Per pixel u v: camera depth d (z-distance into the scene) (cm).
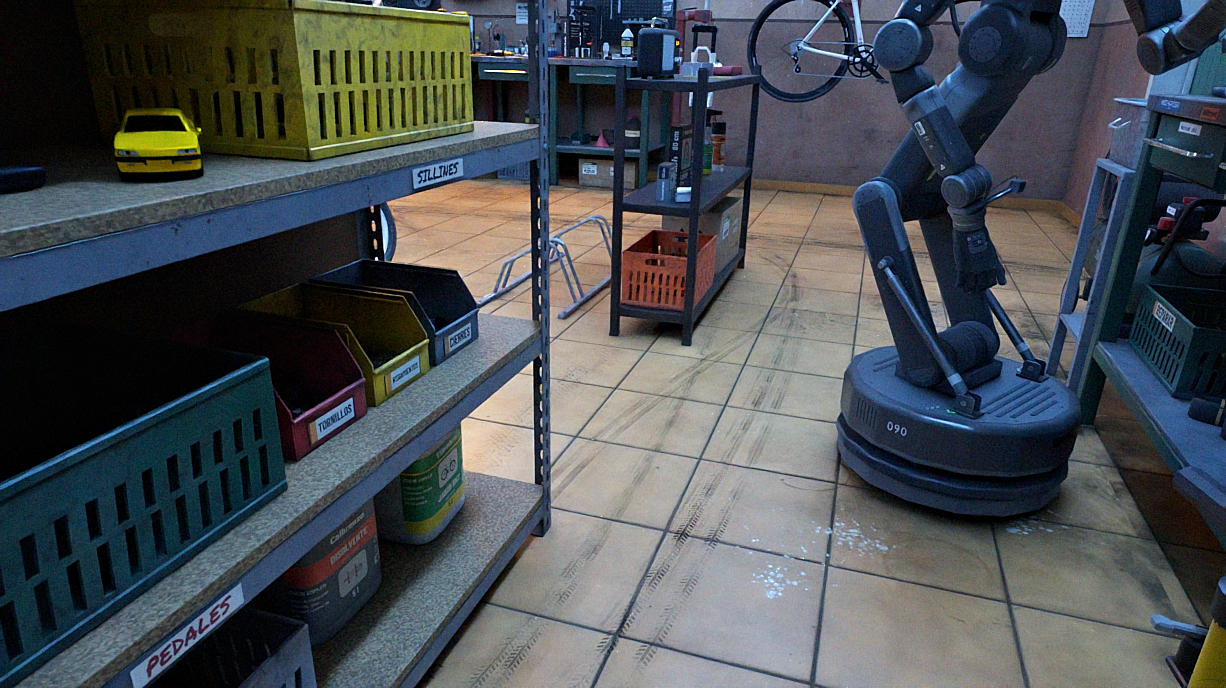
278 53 84.1
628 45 577.6
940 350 169.1
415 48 104.6
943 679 129.6
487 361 131.1
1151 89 388.0
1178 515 178.8
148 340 90.0
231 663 106.7
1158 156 184.0
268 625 101.5
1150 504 182.9
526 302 315.5
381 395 113.8
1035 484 168.3
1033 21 156.4
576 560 157.1
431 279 139.8
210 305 121.5
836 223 480.4
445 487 145.9
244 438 84.1
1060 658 134.9
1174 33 154.5
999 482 168.6
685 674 129.1
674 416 220.2
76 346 94.5
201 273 118.9
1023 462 164.1
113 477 69.4
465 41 117.1
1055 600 149.4
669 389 237.8
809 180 583.3
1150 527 174.2
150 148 71.5
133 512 71.9
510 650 133.2
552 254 371.6
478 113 648.1
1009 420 165.0
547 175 140.2
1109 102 457.7
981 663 133.3
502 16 613.9
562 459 195.5
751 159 354.6
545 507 163.2
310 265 142.3
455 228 439.4
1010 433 161.7
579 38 549.9
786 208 522.9
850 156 568.6
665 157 604.4
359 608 125.8
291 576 113.4
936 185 179.3
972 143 173.4
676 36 263.5
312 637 117.7
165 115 77.4
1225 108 150.0
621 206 264.2
